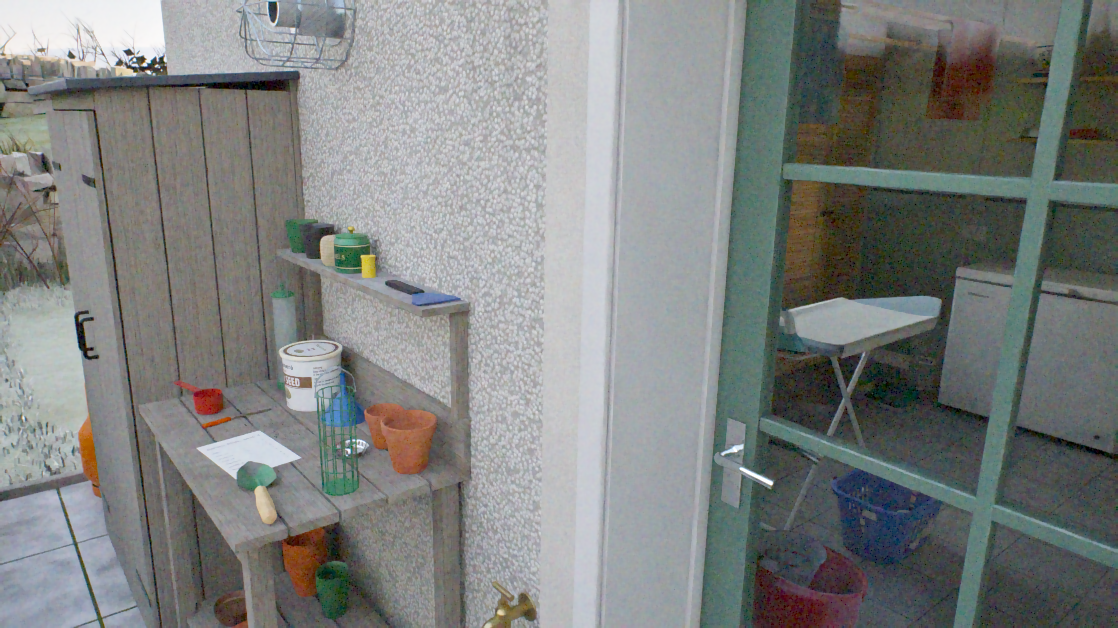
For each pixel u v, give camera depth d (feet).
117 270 6.343
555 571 4.717
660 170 3.945
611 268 3.904
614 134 3.728
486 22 4.496
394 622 6.939
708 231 4.290
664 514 4.574
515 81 4.356
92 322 7.546
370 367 6.387
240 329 7.086
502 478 5.088
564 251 4.197
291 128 7.002
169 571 7.133
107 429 7.824
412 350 5.871
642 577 4.565
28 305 20.320
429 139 5.212
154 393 6.725
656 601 4.706
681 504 4.662
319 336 7.228
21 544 9.400
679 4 3.788
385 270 6.046
